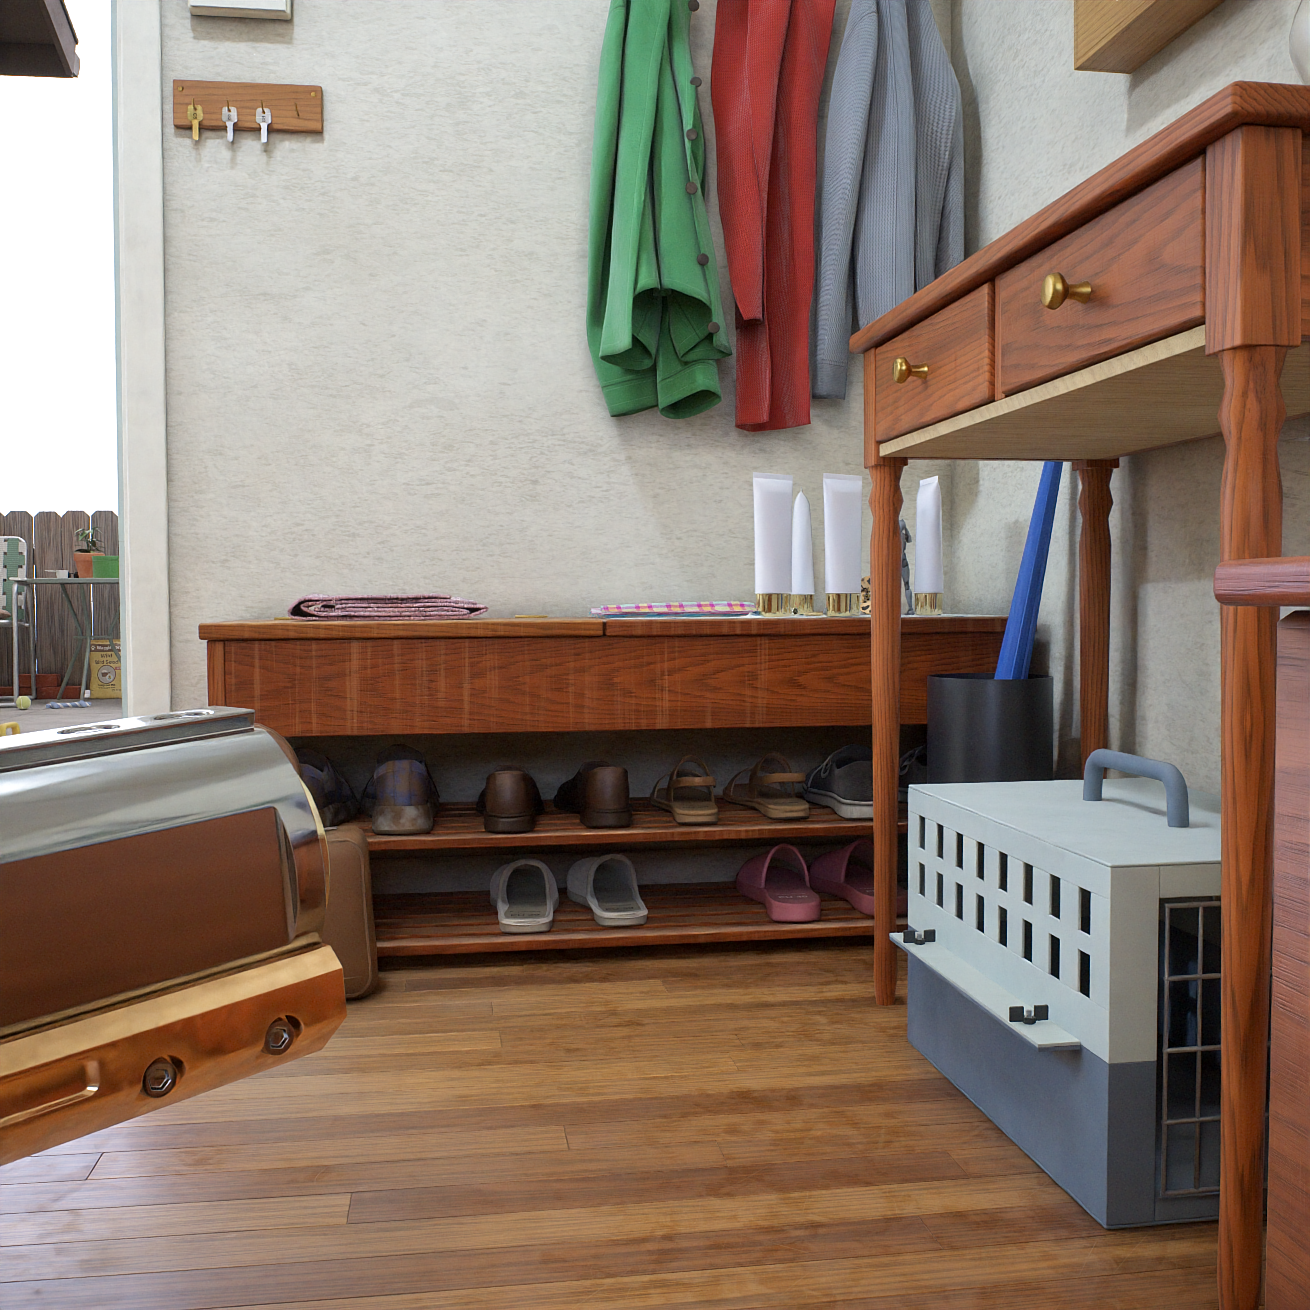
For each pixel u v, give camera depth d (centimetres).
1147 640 158.8
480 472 208.9
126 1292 92.6
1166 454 154.0
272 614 204.9
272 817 71.6
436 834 177.4
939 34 205.1
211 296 201.8
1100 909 101.5
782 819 186.5
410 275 206.2
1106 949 100.6
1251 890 84.8
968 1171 111.9
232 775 71.3
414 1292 92.7
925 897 139.4
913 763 198.6
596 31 209.1
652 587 213.6
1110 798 133.1
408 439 207.0
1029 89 188.6
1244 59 137.4
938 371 134.1
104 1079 63.1
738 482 215.1
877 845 158.0
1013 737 165.5
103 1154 116.2
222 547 203.4
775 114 210.1
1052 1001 109.8
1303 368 96.7
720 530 214.9
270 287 203.1
